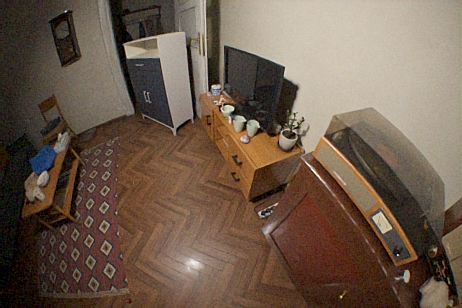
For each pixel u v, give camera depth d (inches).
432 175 9.93
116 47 56.79
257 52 41.54
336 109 26.12
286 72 34.93
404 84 11.45
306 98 32.57
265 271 35.89
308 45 25.26
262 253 39.41
